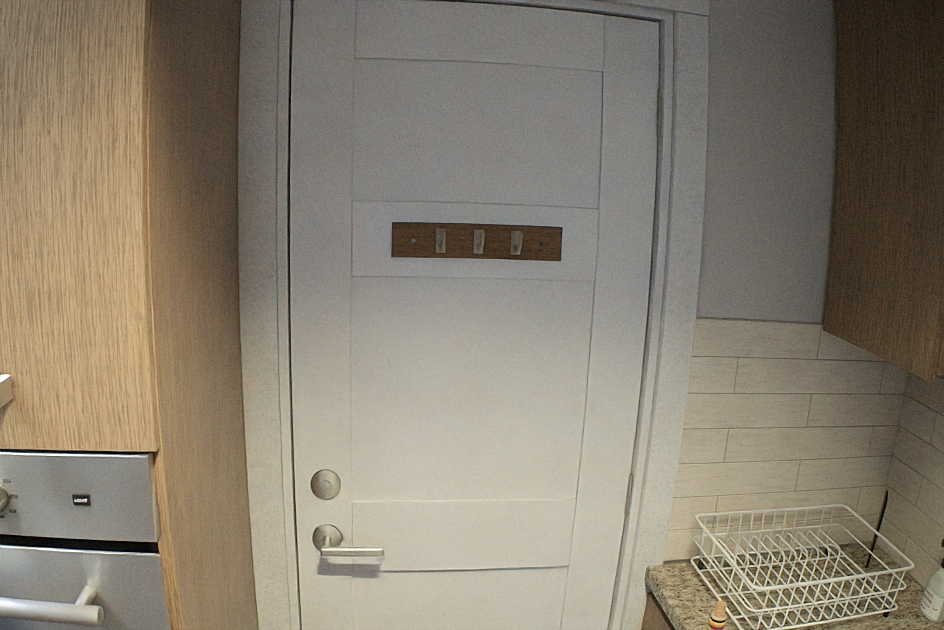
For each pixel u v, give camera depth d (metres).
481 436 1.563
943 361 1.118
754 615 1.379
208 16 0.984
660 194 1.409
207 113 1.038
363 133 1.374
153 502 0.845
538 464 1.589
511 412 1.552
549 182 1.421
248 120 1.307
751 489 1.601
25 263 0.754
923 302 1.130
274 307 1.411
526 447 1.576
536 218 1.431
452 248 1.428
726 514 1.582
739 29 1.312
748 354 1.506
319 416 1.521
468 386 1.531
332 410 1.519
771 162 1.397
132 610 0.882
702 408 1.535
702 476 1.581
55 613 0.809
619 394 1.546
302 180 1.385
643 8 1.296
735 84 1.347
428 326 1.490
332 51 1.316
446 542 1.619
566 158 1.409
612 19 1.322
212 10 1.006
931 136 1.052
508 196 1.425
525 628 1.709
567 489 1.611
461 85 1.358
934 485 1.435
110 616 0.883
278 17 1.255
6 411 0.801
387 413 1.537
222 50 1.111
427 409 1.539
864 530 1.663
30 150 0.719
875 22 1.152
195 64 0.934
